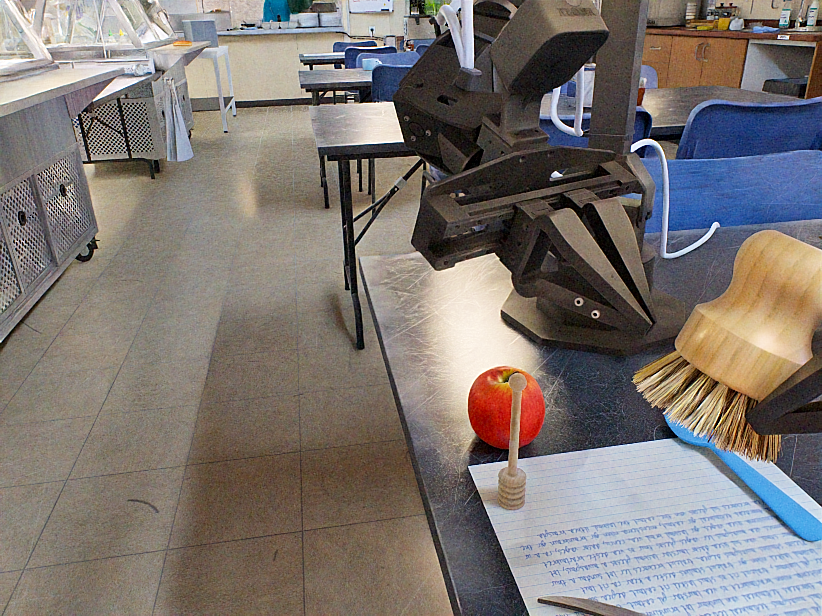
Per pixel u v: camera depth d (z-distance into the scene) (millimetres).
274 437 1808
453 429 566
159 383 2095
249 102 8369
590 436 551
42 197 2724
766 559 424
